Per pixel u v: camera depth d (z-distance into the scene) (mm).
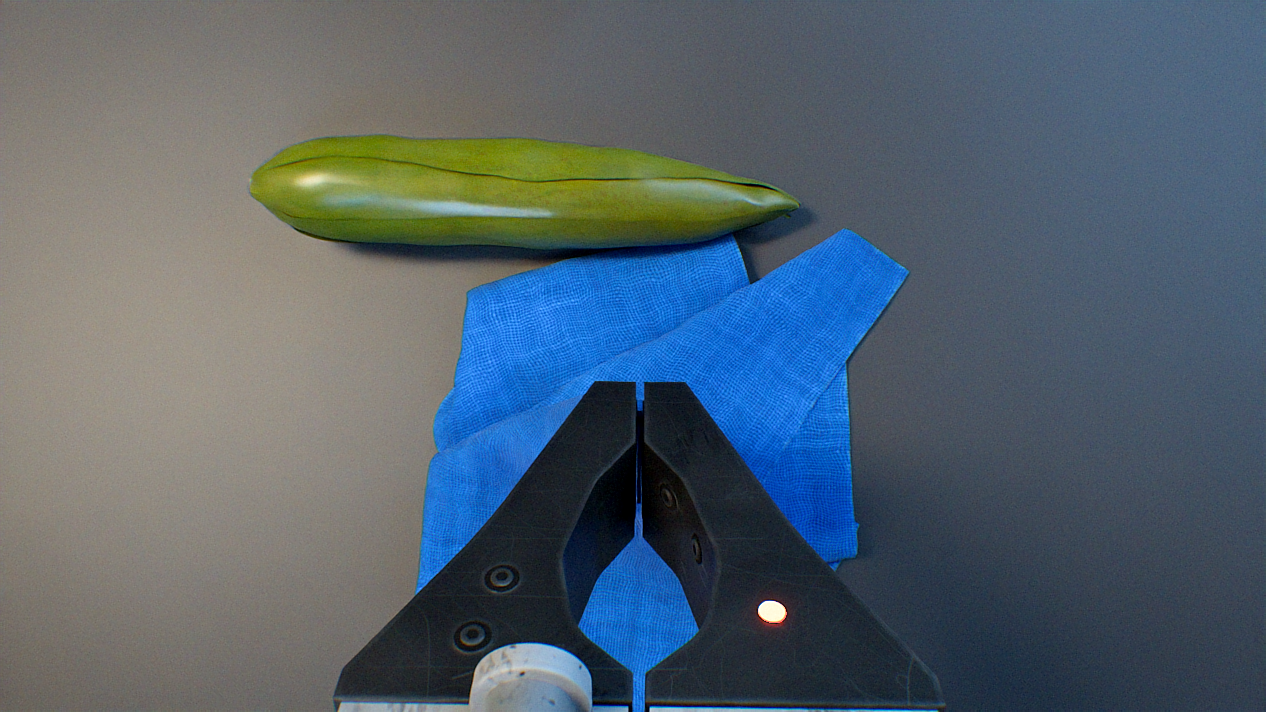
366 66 327
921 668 132
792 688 130
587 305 305
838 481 304
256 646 306
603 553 179
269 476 312
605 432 178
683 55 324
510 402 303
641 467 201
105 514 312
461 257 318
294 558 309
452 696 128
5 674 307
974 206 315
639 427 190
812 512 300
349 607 307
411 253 319
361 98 326
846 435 307
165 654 307
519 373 301
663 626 295
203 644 307
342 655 305
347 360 316
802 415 306
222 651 306
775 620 139
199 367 317
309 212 285
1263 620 297
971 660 299
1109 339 309
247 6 331
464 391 299
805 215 317
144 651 307
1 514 313
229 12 331
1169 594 299
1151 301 310
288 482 312
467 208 285
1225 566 300
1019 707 297
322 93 327
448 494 289
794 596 144
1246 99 317
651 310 306
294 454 313
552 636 137
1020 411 307
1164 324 309
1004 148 317
